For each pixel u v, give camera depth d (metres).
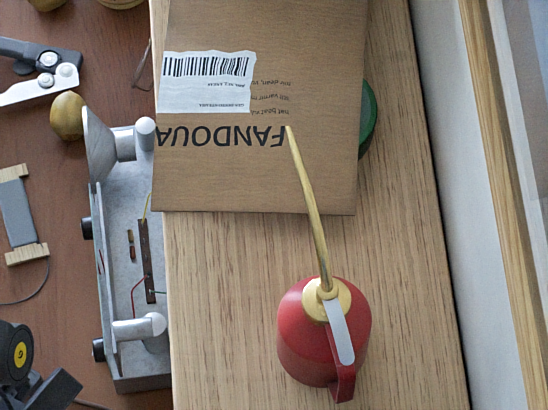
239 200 1.025
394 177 1.052
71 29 1.741
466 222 0.951
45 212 1.634
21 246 1.607
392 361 0.990
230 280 1.015
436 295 1.012
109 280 1.463
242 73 1.050
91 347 1.564
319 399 0.978
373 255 1.025
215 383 0.982
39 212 1.634
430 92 1.059
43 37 1.736
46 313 1.581
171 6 1.080
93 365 1.555
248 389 0.980
